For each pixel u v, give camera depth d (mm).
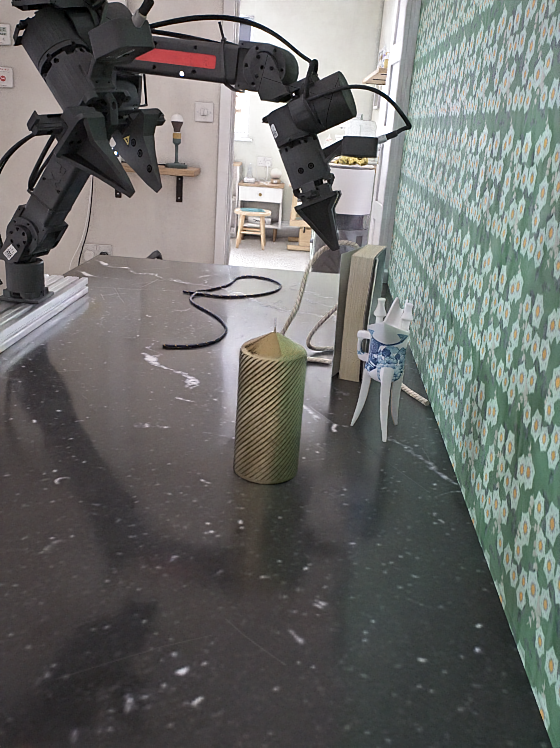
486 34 779
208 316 1252
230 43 933
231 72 925
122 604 508
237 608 512
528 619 475
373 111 6631
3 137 3309
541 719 434
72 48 695
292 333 1187
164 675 447
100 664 452
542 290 508
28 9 710
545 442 473
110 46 639
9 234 1099
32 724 404
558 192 492
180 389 911
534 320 520
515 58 643
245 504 651
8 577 528
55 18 690
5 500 629
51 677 439
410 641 492
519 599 498
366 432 823
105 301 1301
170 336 1125
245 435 680
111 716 414
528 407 516
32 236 1097
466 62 885
